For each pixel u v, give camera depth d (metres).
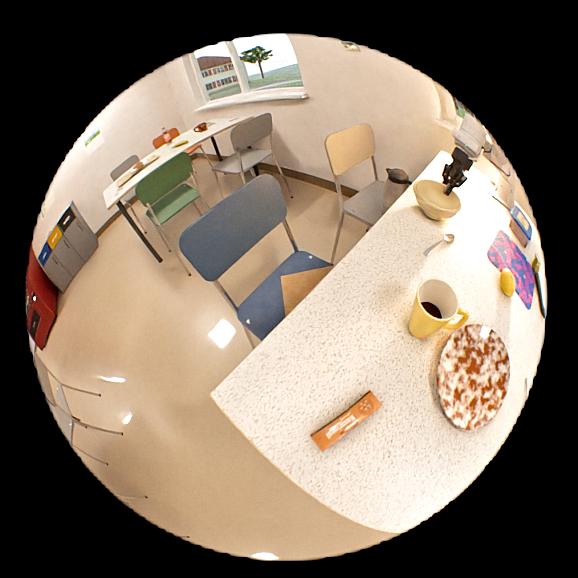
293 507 0.756
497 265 0.425
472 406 0.287
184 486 0.855
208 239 0.642
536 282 0.334
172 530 0.578
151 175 1.040
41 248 1.495
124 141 2.060
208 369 1.231
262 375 0.417
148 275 1.773
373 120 1.094
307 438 0.342
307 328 0.452
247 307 0.843
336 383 0.385
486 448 0.214
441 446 0.272
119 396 1.207
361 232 1.572
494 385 0.287
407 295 0.446
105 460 0.904
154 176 1.061
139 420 1.102
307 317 0.465
